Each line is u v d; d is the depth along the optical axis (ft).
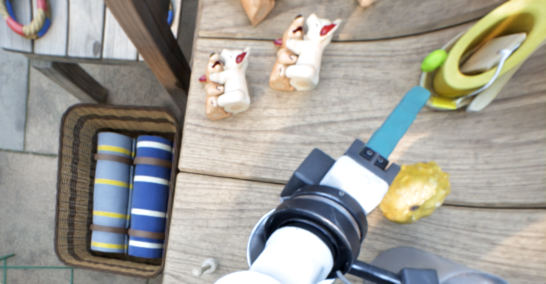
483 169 1.299
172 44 2.091
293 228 0.774
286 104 1.417
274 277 0.749
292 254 0.740
